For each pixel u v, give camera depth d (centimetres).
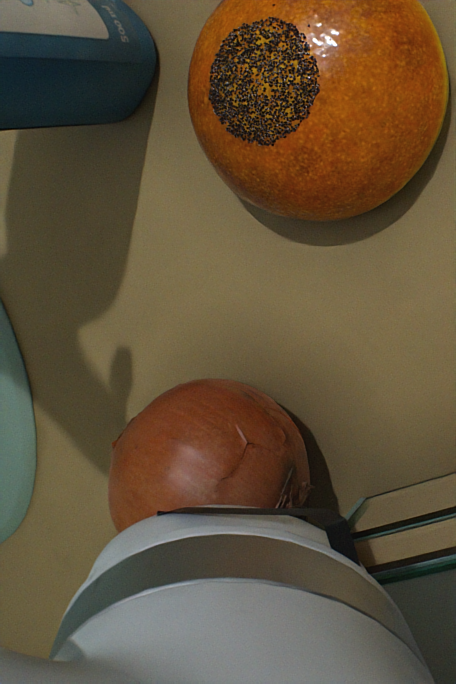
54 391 32.9
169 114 27.8
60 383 32.7
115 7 25.7
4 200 31.5
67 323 31.7
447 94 23.8
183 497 22.7
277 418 25.6
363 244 26.5
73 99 23.8
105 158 29.2
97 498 33.6
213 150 23.8
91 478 33.4
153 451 23.2
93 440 32.8
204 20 26.5
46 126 24.6
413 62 22.0
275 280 27.9
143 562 12.6
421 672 11.6
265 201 24.2
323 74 21.4
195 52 23.6
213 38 22.7
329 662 9.8
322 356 28.0
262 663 9.3
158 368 30.6
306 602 11.5
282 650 9.8
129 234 29.6
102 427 32.4
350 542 14.9
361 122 21.9
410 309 26.5
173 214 28.7
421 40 22.2
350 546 14.9
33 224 31.2
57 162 30.0
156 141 28.2
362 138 22.1
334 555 14.2
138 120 28.3
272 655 9.6
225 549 12.8
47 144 30.0
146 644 9.7
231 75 22.1
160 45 27.3
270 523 17.6
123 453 23.8
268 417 25.0
